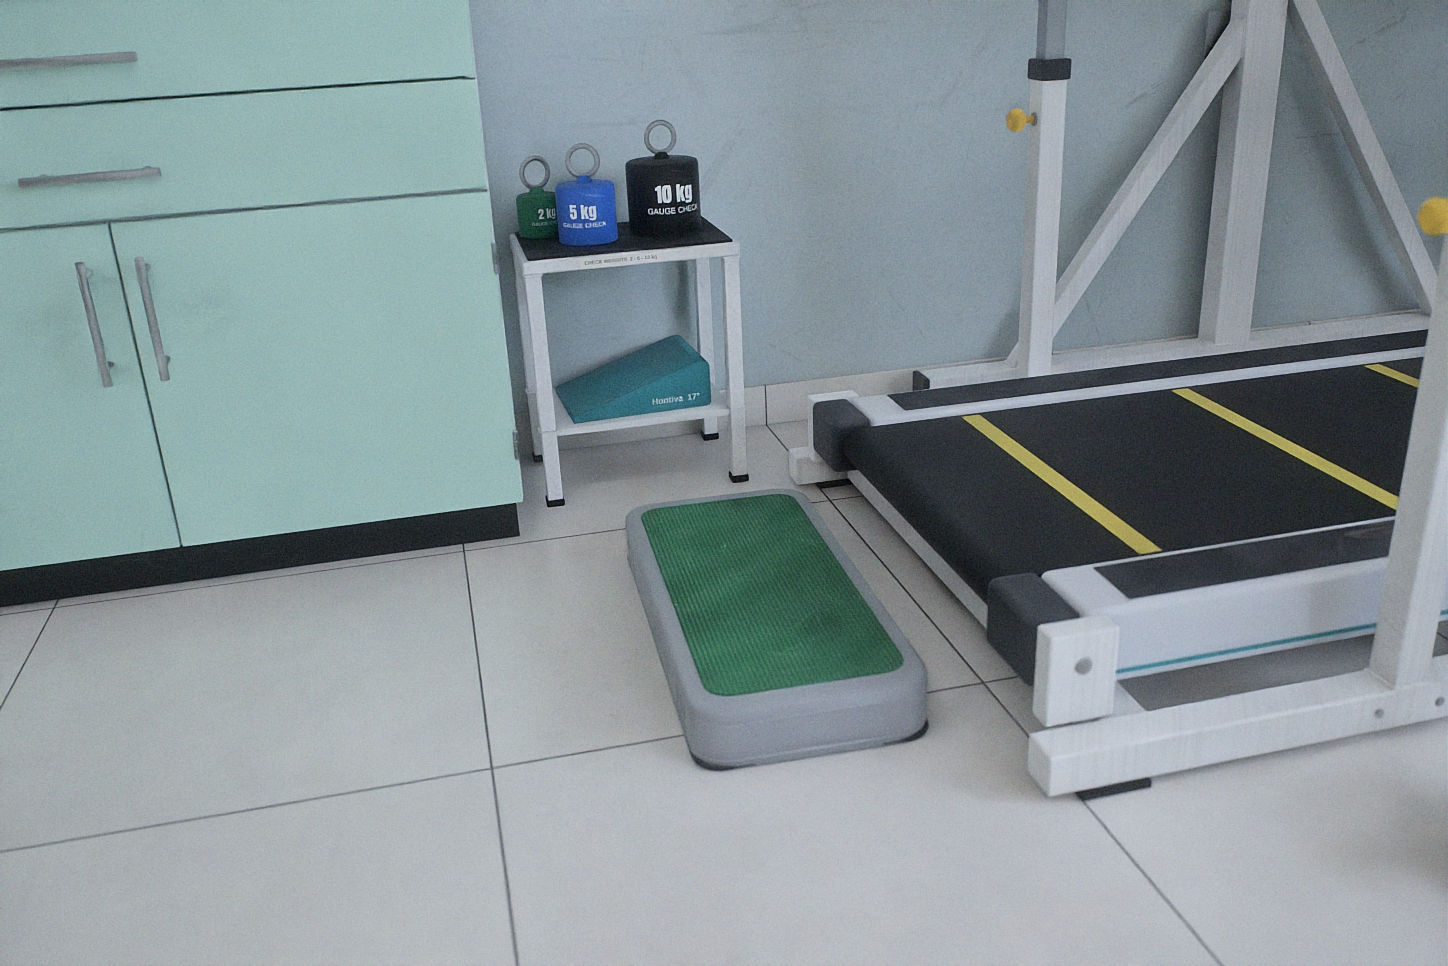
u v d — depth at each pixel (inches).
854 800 52.59
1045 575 56.46
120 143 63.31
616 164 86.37
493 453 74.04
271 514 72.18
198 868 50.26
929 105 90.11
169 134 63.70
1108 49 91.77
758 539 69.44
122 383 67.58
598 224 79.04
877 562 73.23
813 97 87.91
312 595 72.42
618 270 89.10
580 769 55.49
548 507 82.80
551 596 71.03
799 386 95.27
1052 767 50.95
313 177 66.11
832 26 86.43
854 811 51.91
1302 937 44.13
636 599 70.25
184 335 67.45
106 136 63.04
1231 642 55.32
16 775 56.80
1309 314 104.36
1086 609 53.26
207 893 48.84
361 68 64.74
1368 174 97.26
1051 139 78.93
